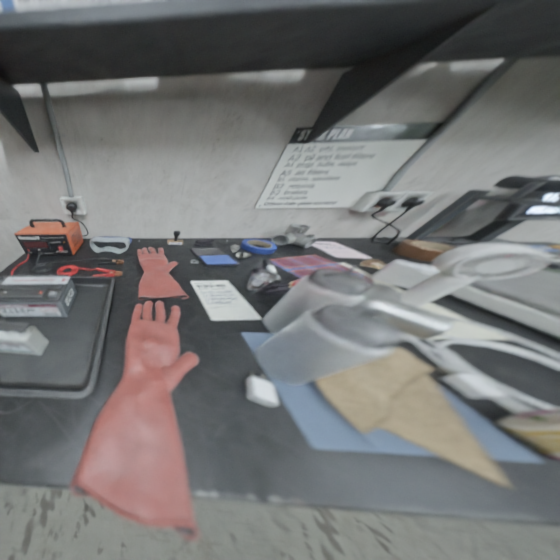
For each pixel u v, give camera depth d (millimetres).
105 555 501
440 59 373
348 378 245
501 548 497
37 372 277
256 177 591
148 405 227
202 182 610
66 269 559
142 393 239
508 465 185
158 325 339
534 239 710
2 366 287
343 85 417
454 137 496
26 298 329
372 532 523
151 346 297
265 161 557
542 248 554
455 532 520
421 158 534
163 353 289
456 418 217
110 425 213
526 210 533
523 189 478
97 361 265
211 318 368
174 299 423
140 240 759
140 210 694
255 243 690
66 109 489
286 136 510
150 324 342
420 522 535
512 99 439
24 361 293
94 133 525
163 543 515
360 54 348
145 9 245
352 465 187
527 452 192
